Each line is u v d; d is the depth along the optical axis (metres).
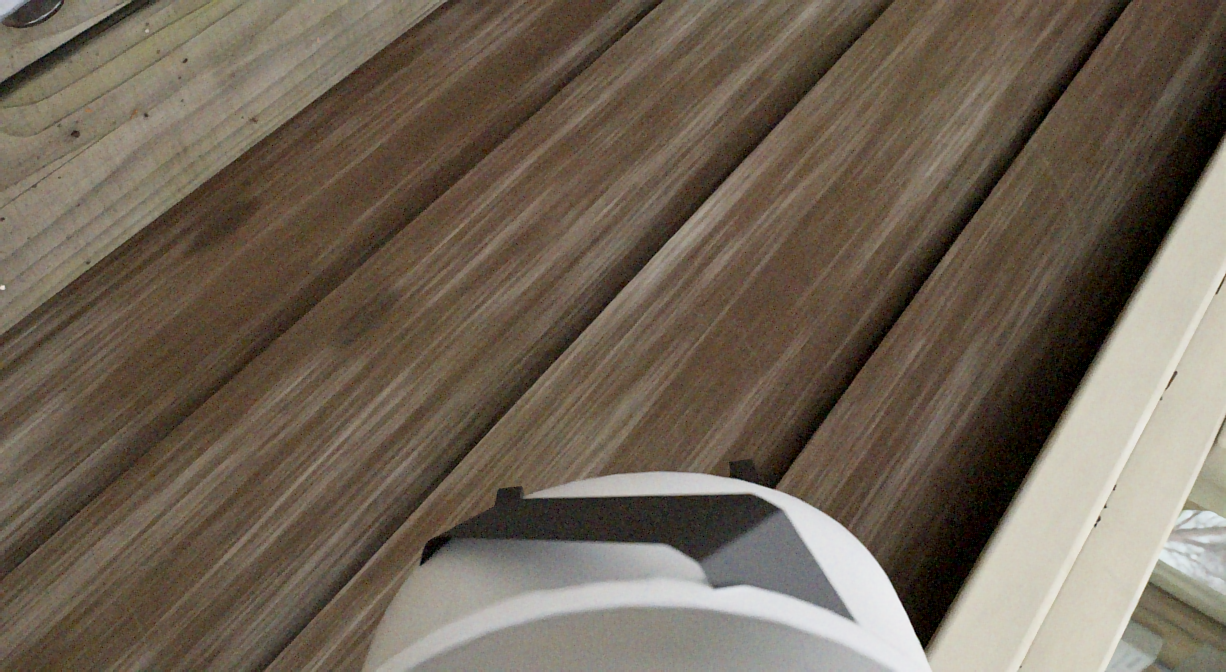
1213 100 0.600
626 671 0.082
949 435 0.469
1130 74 0.606
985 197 0.563
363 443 0.470
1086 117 0.584
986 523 0.448
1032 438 0.472
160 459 0.457
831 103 0.590
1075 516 0.407
